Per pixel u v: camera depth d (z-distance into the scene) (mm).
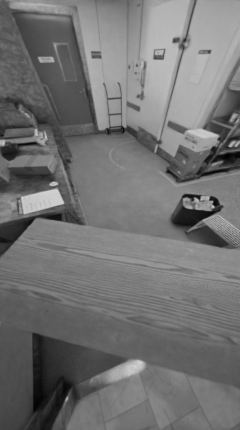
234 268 534
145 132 3039
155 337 402
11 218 795
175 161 2247
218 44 1360
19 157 1091
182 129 2144
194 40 1535
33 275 515
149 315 436
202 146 1785
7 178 1025
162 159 2909
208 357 375
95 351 1007
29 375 848
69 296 470
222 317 433
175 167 2307
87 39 2362
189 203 1452
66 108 3170
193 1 1386
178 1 1467
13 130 1494
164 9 1632
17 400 727
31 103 1800
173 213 1763
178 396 874
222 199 2091
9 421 657
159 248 589
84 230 649
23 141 1443
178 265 541
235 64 1384
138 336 403
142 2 1928
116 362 971
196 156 1928
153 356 376
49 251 579
